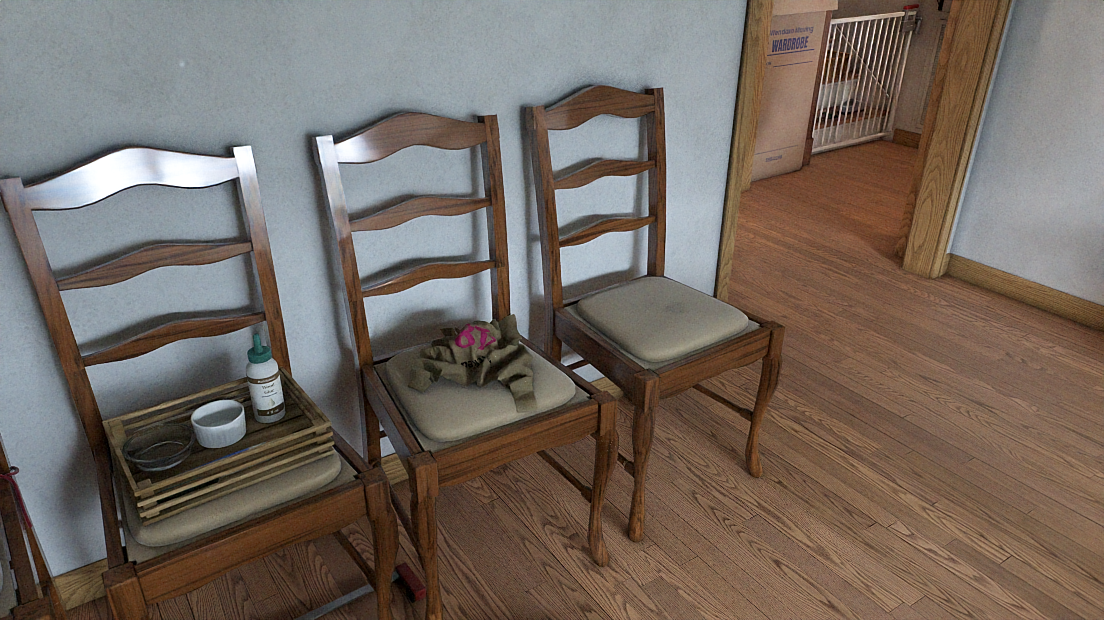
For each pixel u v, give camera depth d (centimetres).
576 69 195.7
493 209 183.4
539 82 191.3
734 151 235.7
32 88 136.3
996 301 314.1
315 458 143.1
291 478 139.3
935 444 230.7
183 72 147.9
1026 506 207.5
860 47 525.3
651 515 202.5
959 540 196.1
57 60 136.7
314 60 160.1
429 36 171.5
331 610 173.1
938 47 482.2
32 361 152.5
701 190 236.8
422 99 176.1
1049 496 211.2
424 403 160.1
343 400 194.7
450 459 150.5
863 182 446.9
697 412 243.7
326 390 190.9
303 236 172.9
